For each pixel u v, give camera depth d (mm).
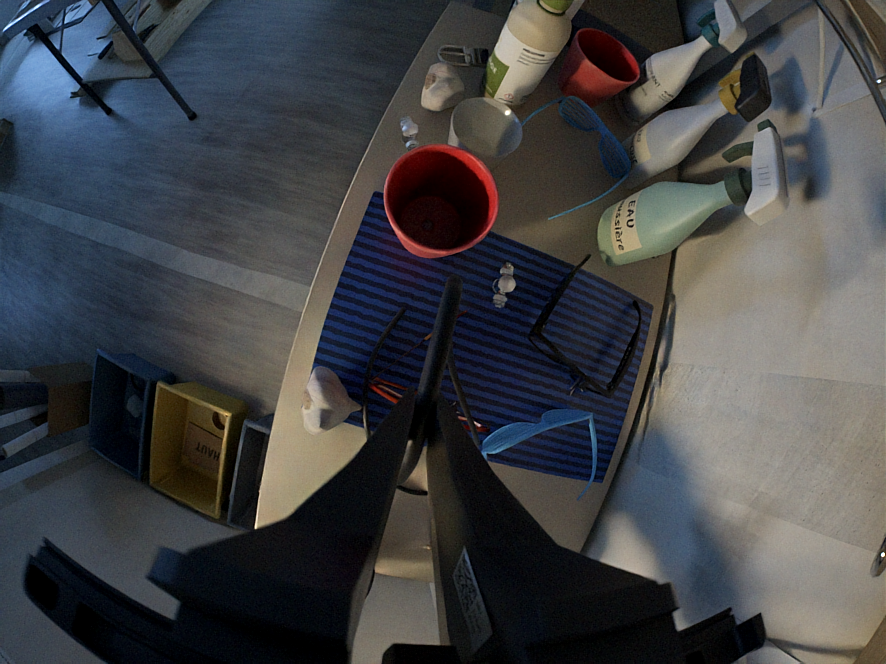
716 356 337
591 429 387
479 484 70
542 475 412
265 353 1092
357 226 369
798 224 232
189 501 856
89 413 845
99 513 570
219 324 1059
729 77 216
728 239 347
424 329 383
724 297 343
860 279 149
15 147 674
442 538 76
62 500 487
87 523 500
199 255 1037
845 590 75
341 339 367
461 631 56
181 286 1026
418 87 376
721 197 230
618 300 426
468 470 74
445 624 65
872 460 106
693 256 414
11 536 225
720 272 356
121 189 945
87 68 727
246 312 1078
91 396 769
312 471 363
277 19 1035
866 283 142
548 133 408
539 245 406
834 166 169
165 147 981
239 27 1000
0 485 296
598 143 398
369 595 856
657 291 440
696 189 259
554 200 409
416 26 1153
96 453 795
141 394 991
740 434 269
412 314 380
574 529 424
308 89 1087
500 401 399
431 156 299
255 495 1081
